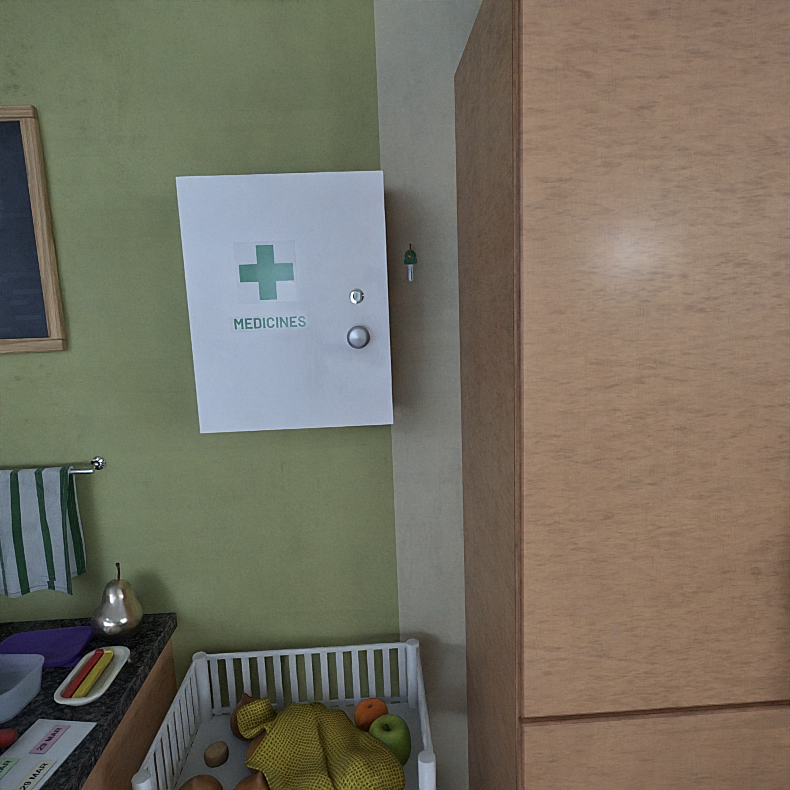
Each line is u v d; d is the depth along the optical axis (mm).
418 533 1099
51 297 979
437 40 960
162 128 962
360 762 876
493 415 772
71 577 1036
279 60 953
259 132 970
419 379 1051
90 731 798
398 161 988
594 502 659
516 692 716
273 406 888
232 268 852
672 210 609
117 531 1071
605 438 647
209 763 964
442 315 1034
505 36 619
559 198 602
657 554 673
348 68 960
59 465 1046
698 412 647
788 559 682
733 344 636
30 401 1025
